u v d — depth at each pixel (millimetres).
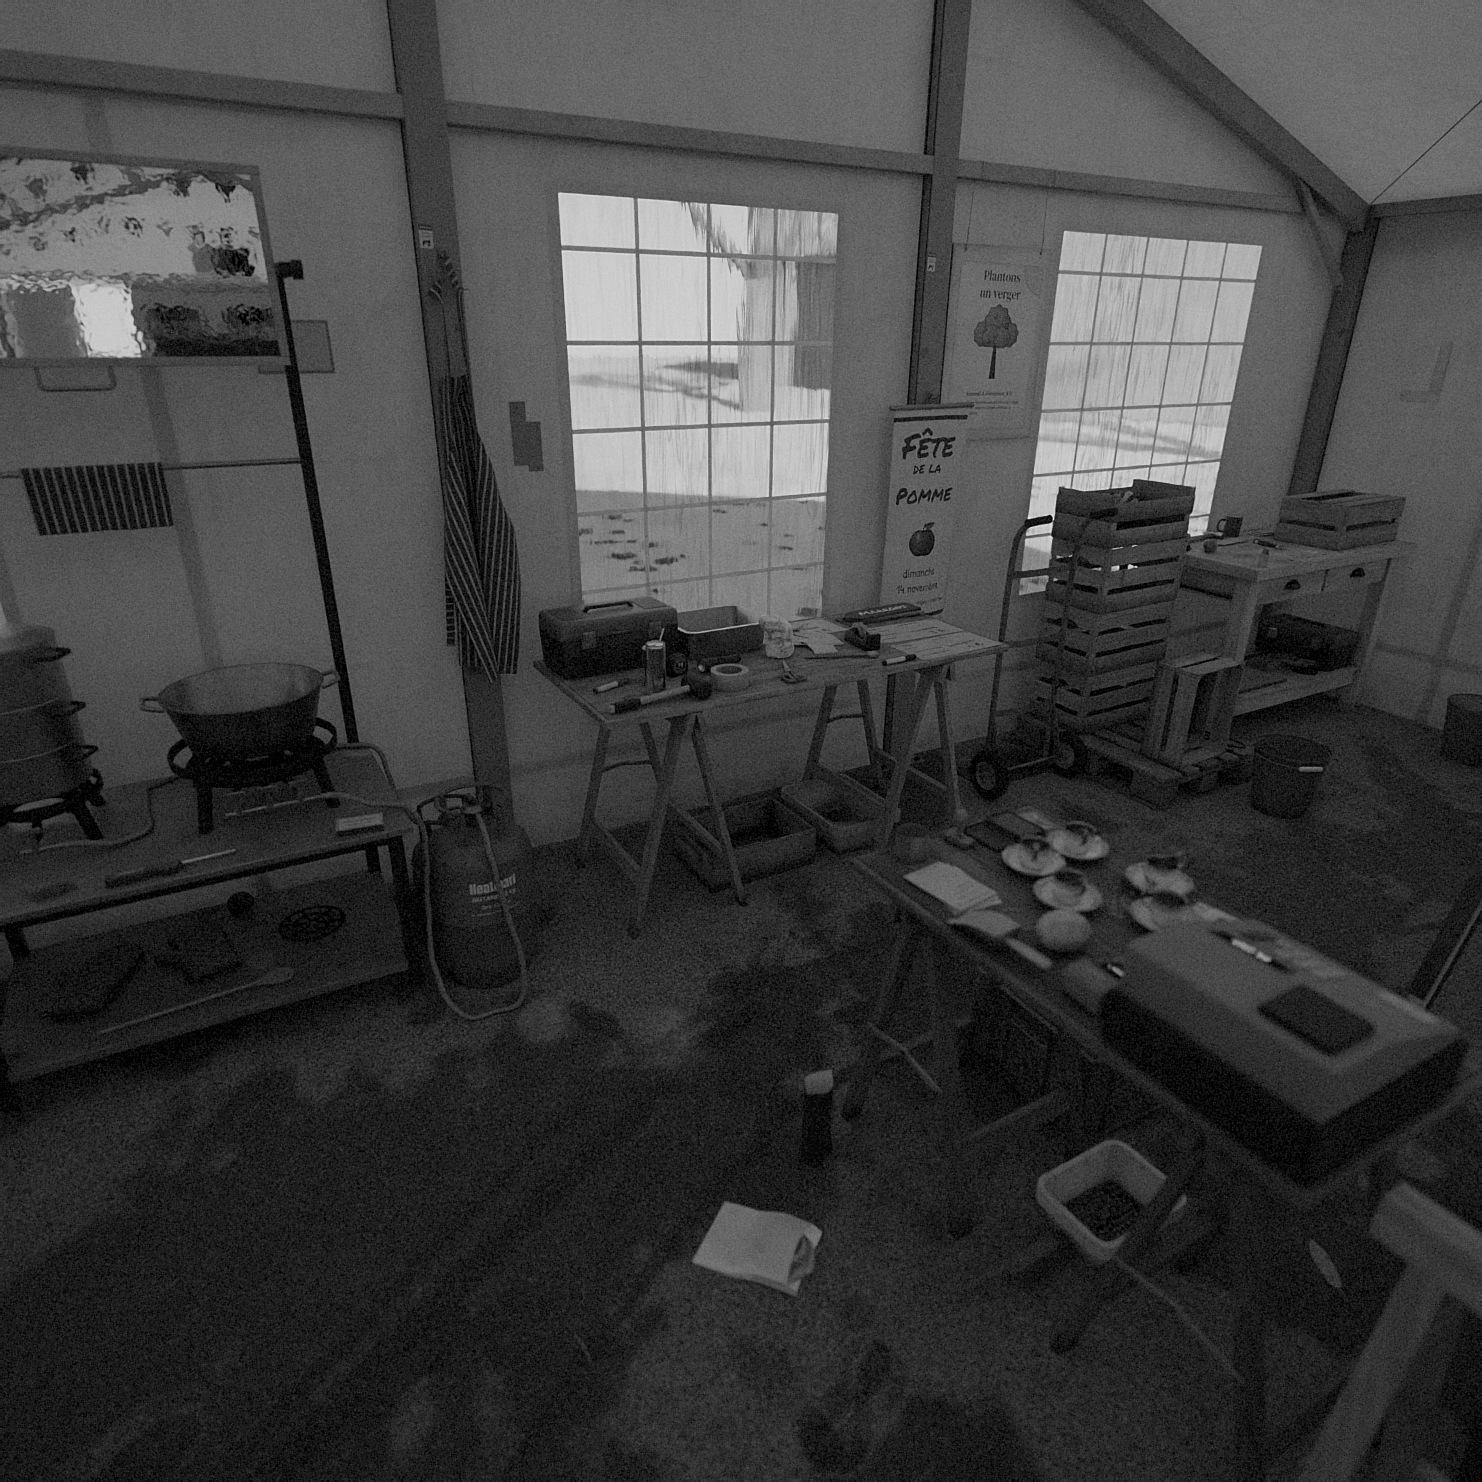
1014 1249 2019
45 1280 1936
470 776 3337
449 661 3162
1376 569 4549
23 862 2300
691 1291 1925
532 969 2888
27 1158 2219
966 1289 1853
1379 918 3176
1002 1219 2087
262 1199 2120
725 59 2938
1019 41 3411
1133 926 1770
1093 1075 2189
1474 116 3605
